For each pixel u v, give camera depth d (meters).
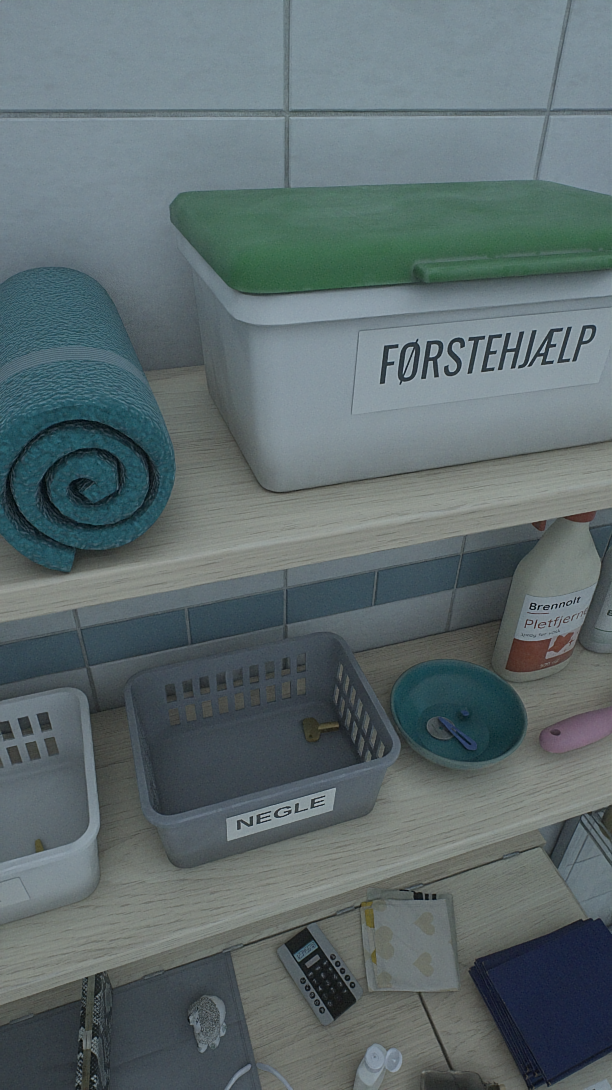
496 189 0.419
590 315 0.349
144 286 0.469
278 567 0.334
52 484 0.275
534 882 1.053
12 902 0.493
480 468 0.385
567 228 0.324
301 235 0.299
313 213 0.343
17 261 0.437
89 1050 0.783
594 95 0.493
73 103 0.399
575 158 0.515
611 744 0.658
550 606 0.656
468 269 0.291
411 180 0.486
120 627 0.633
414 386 0.342
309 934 0.976
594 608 0.734
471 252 0.301
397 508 0.350
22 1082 0.837
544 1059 0.812
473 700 0.684
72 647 0.629
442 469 0.384
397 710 0.652
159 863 0.554
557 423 0.389
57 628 0.612
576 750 0.652
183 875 0.546
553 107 0.488
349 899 1.028
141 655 0.664
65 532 0.289
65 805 0.591
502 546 0.739
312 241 0.291
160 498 0.296
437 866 1.072
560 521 0.629
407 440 0.362
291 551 0.331
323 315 0.296
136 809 0.594
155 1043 0.873
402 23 0.429
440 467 0.386
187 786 0.609
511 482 0.373
